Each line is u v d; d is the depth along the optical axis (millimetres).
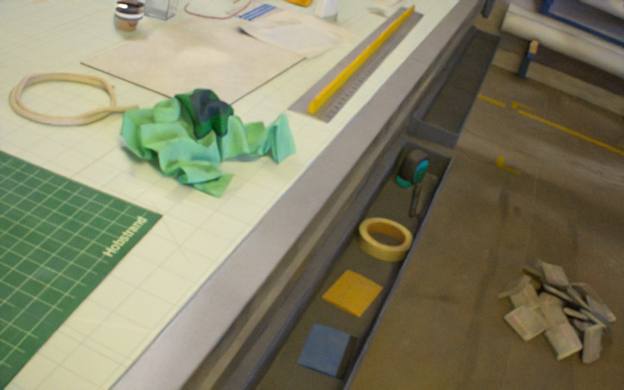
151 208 914
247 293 819
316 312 1112
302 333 1062
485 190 3234
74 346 673
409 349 2164
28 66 1201
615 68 4345
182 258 840
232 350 788
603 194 3532
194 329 746
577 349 2254
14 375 614
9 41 1281
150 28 1492
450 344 2226
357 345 1066
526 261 2773
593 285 2727
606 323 2455
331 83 1363
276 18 1727
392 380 2027
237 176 1034
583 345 2273
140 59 1321
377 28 1857
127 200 916
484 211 3055
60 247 795
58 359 652
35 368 633
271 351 947
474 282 2563
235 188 1004
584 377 2207
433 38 1932
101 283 765
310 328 1076
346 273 1215
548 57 4882
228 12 1690
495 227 2955
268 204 988
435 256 2656
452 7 2324
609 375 2240
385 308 1064
